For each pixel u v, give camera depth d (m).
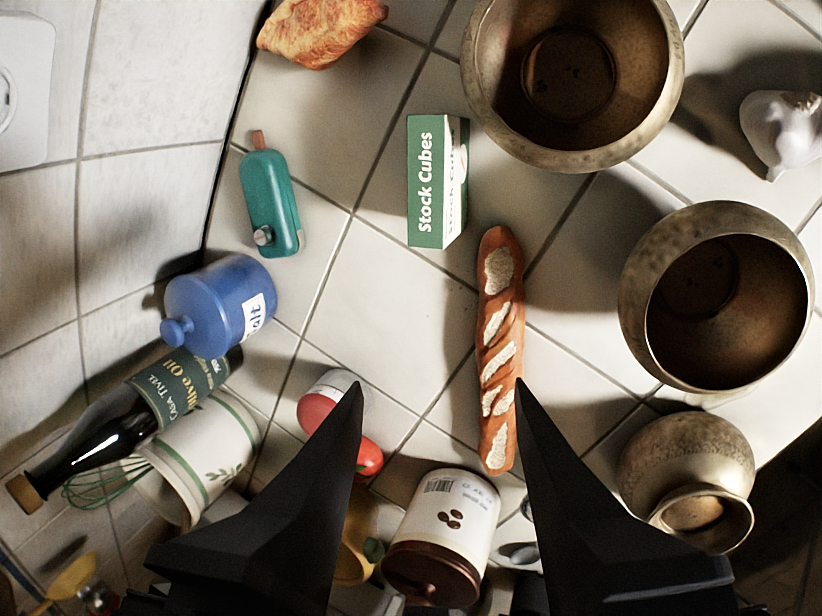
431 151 0.244
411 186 0.257
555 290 0.324
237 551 0.076
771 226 0.178
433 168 0.248
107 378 0.394
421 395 0.413
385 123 0.316
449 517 0.369
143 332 0.418
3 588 0.301
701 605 0.061
